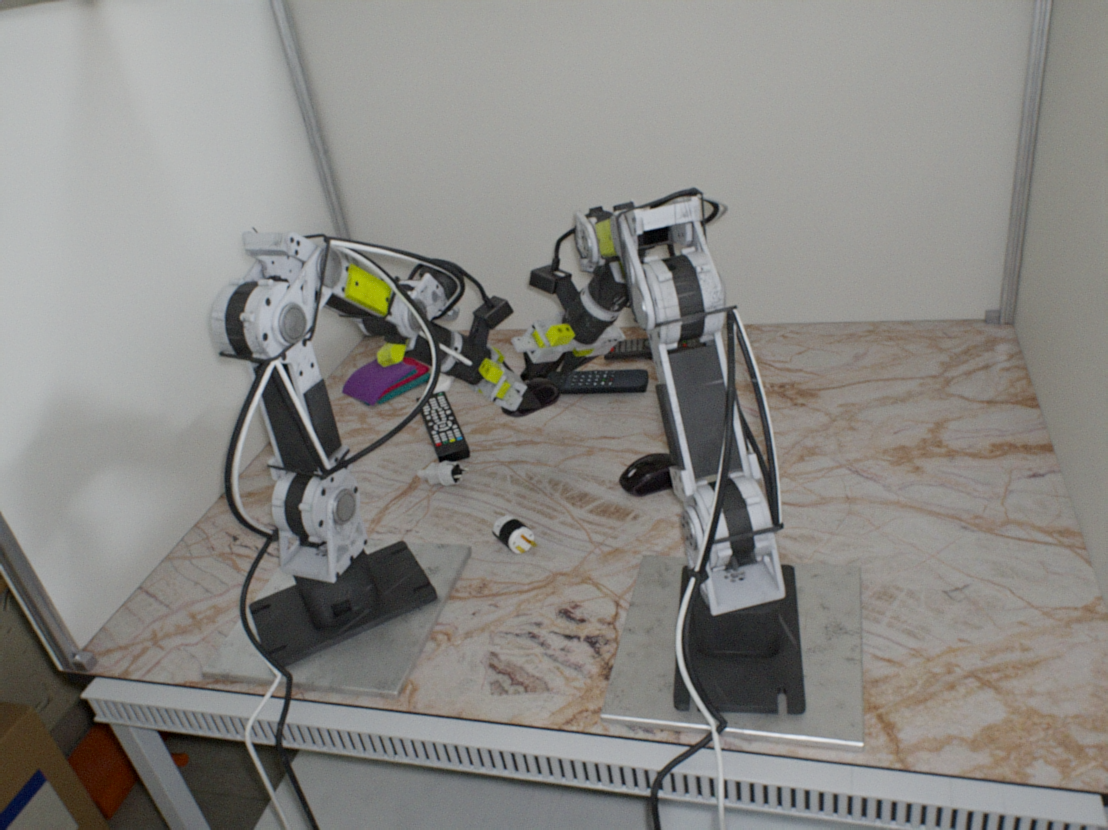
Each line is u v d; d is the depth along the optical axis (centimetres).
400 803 149.6
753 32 138.1
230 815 180.8
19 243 106.8
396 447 146.6
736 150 148.1
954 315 153.2
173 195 131.4
